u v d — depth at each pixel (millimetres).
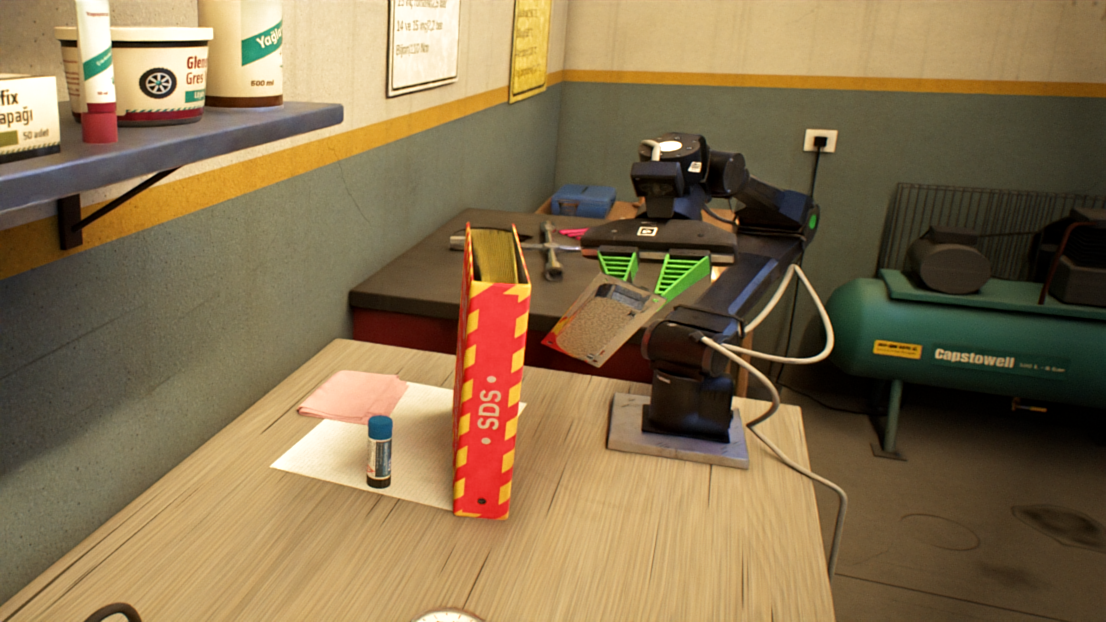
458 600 787
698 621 761
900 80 2747
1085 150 2615
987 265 2470
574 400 1201
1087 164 2622
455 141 1950
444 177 1905
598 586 808
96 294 854
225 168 1050
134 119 585
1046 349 2415
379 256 1585
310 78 1234
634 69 3031
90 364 858
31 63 737
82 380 850
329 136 1318
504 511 910
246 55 679
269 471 1009
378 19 1442
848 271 2935
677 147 927
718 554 857
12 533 785
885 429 2783
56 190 443
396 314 1462
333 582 811
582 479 995
